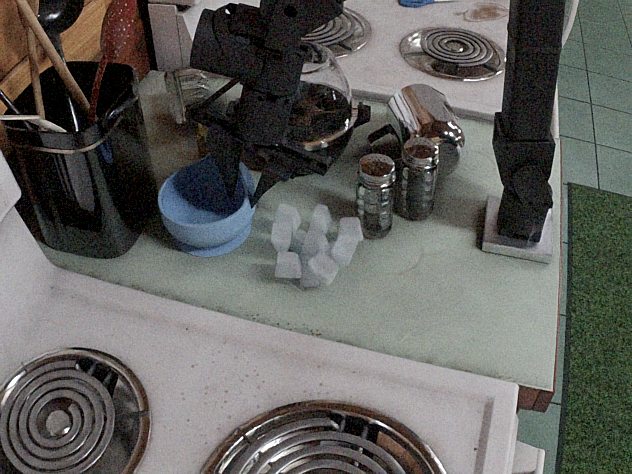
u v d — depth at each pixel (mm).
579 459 1498
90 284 712
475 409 605
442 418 599
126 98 684
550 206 699
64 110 774
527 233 745
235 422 598
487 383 619
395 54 1086
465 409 606
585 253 2011
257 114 649
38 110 716
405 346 669
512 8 585
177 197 797
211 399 616
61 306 697
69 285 711
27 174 684
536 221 733
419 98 840
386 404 612
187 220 787
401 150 836
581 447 1523
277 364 646
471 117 966
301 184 852
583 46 3065
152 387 624
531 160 668
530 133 650
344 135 825
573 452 1514
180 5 988
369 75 1035
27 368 631
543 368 644
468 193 839
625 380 1659
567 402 1622
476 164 882
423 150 741
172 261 756
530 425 1586
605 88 2768
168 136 933
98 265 751
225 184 730
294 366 644
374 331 683
